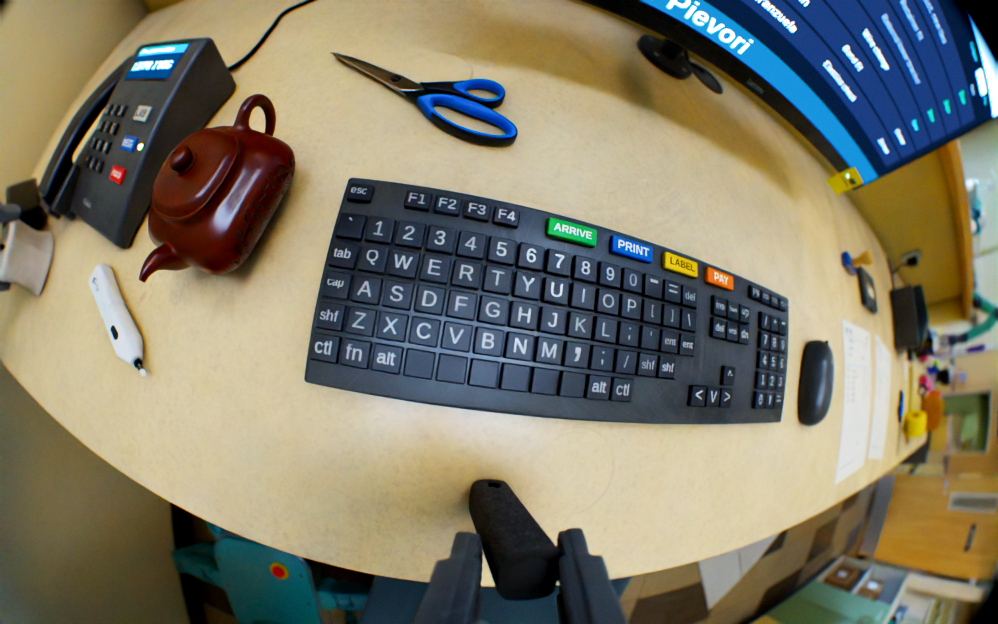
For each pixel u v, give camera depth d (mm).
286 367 183
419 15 250
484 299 190
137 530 427
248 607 477
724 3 109
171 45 123
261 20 221
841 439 275
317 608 524
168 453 154
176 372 166
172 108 144
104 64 166
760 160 312
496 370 188
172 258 132
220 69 166
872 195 353
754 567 1013
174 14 202
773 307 239
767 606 995
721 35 138
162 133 148
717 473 223
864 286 331
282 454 174
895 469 1659
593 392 196
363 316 178
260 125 203
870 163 160
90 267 153
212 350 174
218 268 146
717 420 217
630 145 258
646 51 292
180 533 614
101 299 138
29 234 96
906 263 418
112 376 150
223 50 207
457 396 187
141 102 131
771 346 231
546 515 195
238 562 502
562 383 194
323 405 184
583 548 105
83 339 144
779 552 1056
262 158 147
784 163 333
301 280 193
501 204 202
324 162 207
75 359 139
